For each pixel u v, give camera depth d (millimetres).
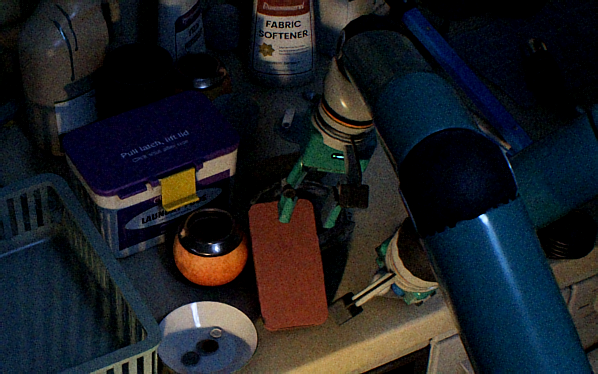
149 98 1602
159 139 1542
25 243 1602
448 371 1617
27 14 1785
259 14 1722
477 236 964
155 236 1576
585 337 1722
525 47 1772
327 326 1481
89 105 1683
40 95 1652
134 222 1541
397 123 1035
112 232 1541
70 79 1637
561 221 1559
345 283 1525
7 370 1468
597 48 1807
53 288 1553
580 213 1537
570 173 1082
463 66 1563
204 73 1721
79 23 1607
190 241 1484
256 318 1498
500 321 964
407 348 1545
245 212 1624
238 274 1513
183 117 1567
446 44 1577
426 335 1500
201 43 1785
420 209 984
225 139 1533
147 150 1529
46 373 1460
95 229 1478
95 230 1477
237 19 1819
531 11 1832
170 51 1747
